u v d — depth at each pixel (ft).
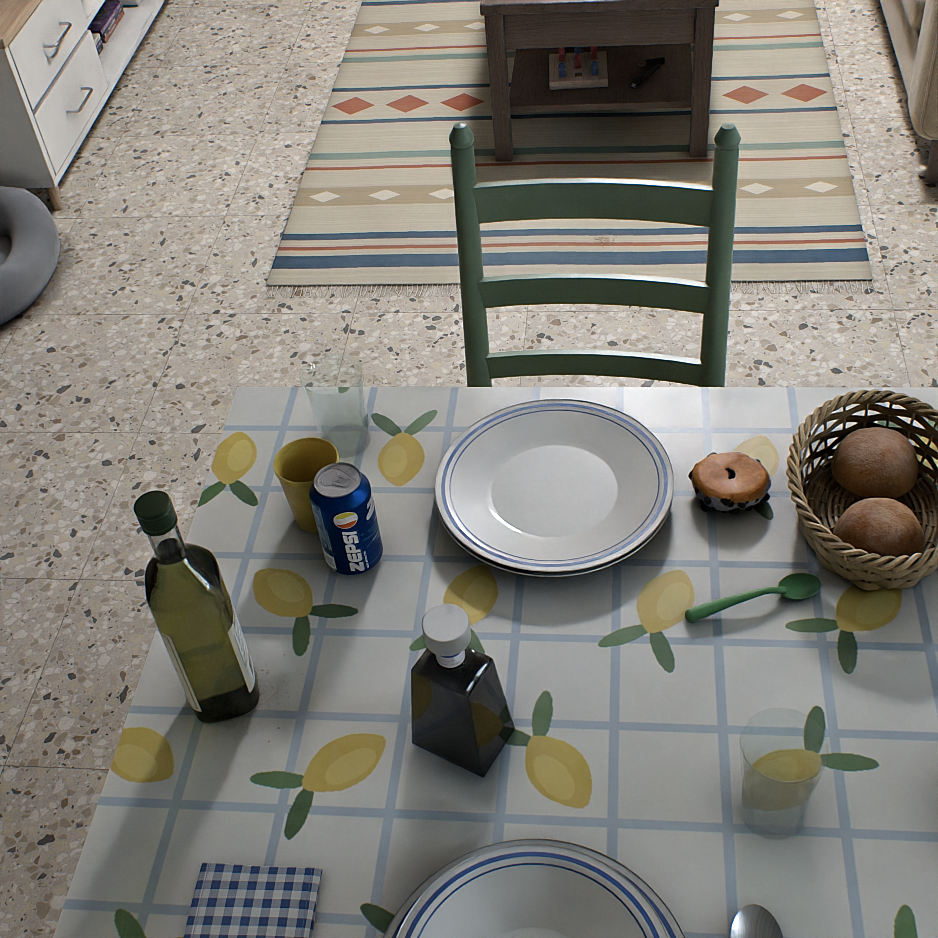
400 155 10.913
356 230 10.160
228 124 11.578
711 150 10.564
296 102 11.764
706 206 5.186
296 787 3.783
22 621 7.566
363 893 3.527
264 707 3.997
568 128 11.001
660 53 10.887
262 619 4.251
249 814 3.732
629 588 4.216
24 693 7.185
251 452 4.836
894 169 10.180
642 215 5.306
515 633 4.122
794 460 4.262
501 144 10.590
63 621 7.539
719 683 3.921
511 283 5.560
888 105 10.874
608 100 10.398
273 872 3.550
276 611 4.271
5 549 7.999
